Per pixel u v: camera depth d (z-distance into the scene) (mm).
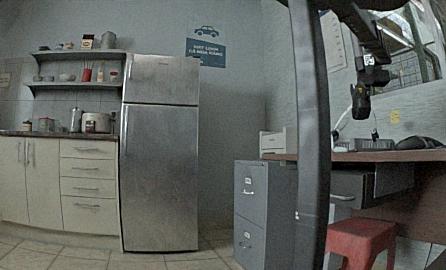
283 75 2303
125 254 1570
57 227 1421
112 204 1587
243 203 1531
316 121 308
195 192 1748
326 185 311
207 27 2505
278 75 2392
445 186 681
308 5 320
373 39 470
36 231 1398
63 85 1868
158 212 1652
